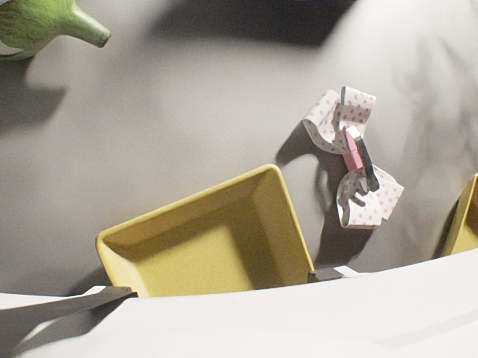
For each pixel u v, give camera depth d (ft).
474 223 0.769
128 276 0.456
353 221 0.585
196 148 0.538
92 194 0.480
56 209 0.460
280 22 0.602
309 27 0.624
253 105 0.574
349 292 0.212
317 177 0.610
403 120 0.698
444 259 0.244
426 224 0.713
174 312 0.207
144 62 0.514
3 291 0.419
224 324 0.182
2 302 0.211
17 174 0.440
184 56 0.537
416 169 0.706
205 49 0.550
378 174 0.655
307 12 0.625
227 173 0.553
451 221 0.751
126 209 0.497
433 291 0.181
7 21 0.315
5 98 0.435
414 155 0.705
